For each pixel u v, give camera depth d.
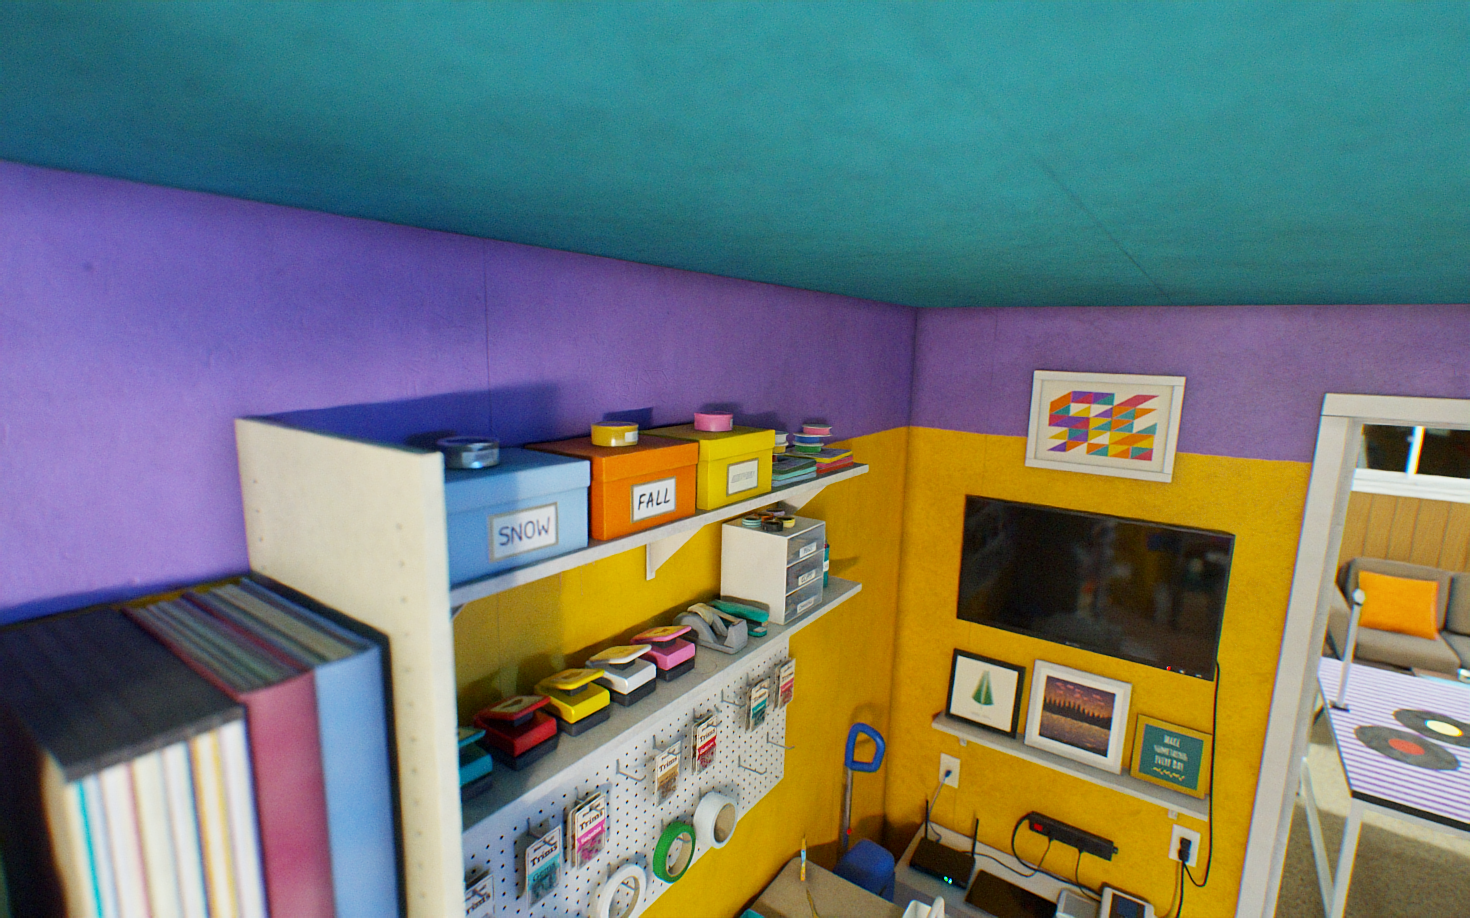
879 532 2.290
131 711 0.479
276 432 0.687
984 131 0.432
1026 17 0.283
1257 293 1.476
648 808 1.388
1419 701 2.998
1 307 0.593
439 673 0.580
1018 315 2.155
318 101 0.410
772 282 1.532
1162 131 0.422
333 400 0.825
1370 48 0.302
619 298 1.191
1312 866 3.025
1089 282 1.342
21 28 0.320
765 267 1.235
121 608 0.644
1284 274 1.128
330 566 0.657
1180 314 1.914
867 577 2.251
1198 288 1.402
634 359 1.239
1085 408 2.068
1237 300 1.674
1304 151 0.455
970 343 2.249
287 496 0.691
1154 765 2.061
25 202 0.597
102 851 0.434
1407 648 4.327
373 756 0.582
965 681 2.372
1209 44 0.303
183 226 0.689
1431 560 4.847
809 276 1.376
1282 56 0.313
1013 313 2.163
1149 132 0.425
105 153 0.548
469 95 0.393
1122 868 2.188
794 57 0.328
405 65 0.351
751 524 1.474
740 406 1.533
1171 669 1.976
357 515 0.614
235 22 0.307
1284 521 1.841
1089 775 2.096
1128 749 2.133
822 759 2.127
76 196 0.623
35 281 0.608
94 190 0.632
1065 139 0.444
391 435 0.888
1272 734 1.905
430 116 0.432
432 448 0.937
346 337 0.829
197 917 0.482
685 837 1.452
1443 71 0.324
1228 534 1.861
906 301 2.040
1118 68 0.331
